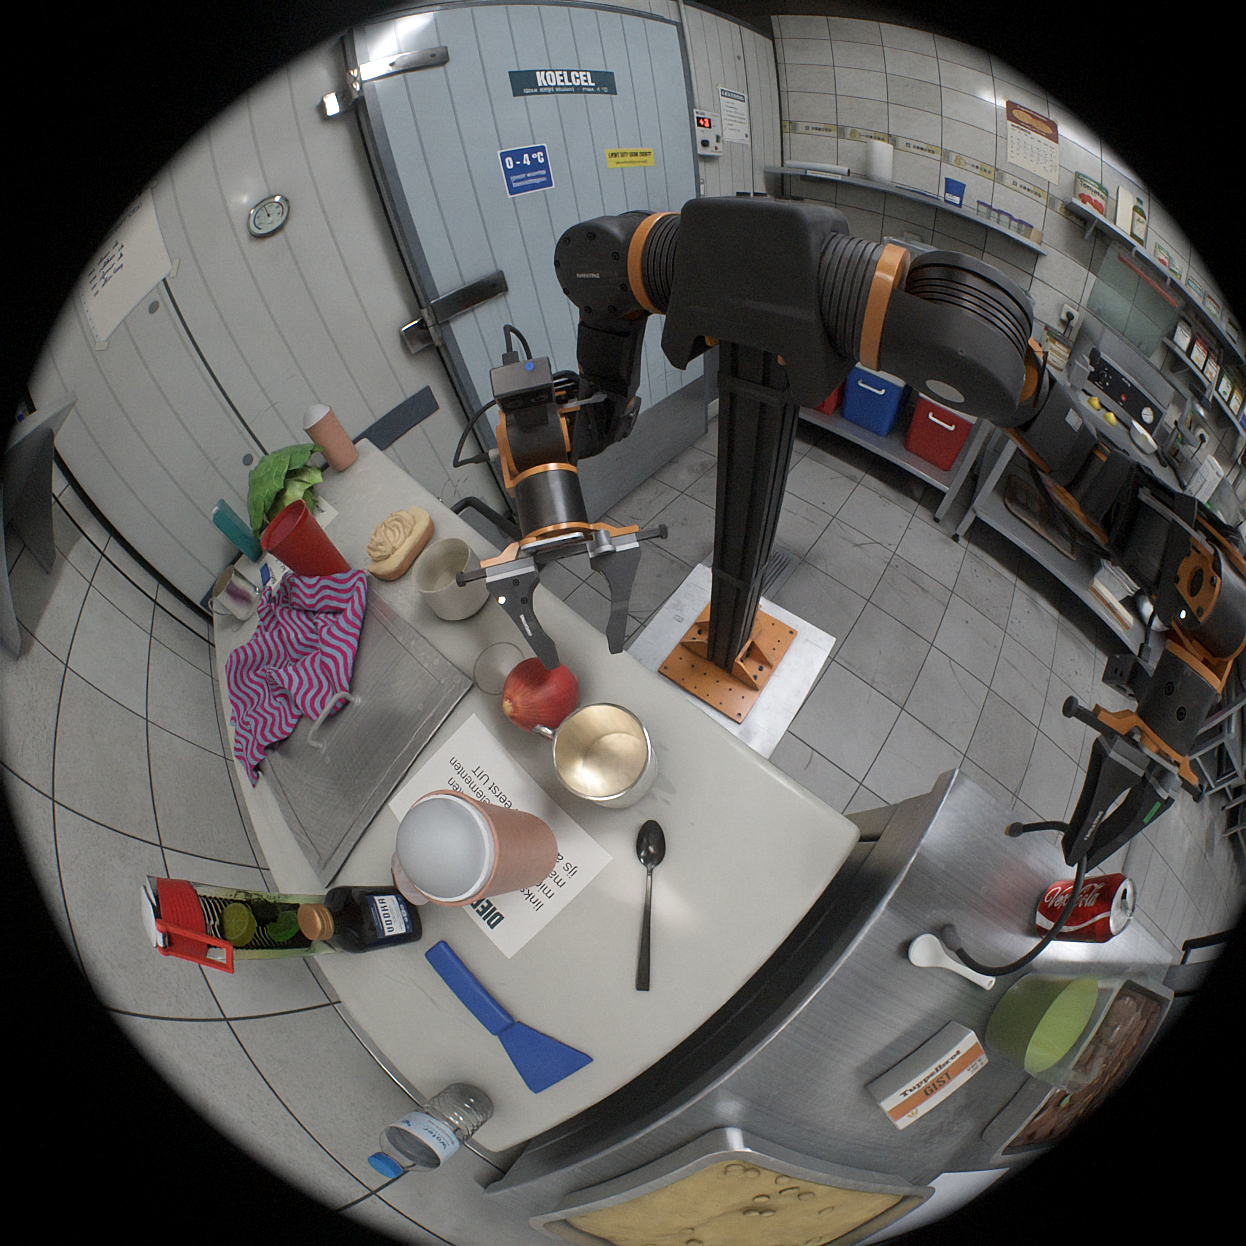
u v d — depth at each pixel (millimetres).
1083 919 131
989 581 1376
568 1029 244
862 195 982
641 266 245
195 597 598
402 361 782
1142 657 141
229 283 296
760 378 295
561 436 309
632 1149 142
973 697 1157
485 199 561
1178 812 559
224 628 540
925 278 156
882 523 1574
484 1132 159
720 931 287
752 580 536
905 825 325
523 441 304
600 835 342
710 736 379
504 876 223
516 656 442
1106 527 179
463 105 297
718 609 664
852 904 301
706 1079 197
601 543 311
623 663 425
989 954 195
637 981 269
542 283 852
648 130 609
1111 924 99
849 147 776
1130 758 109
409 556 516
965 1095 101
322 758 387
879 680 1244
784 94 640
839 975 225
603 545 311
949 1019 171
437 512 584
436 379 891
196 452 458
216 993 117
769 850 319
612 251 247
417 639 457
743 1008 294
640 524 1680
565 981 271
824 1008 211
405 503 610
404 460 964
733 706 777
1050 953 166
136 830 163
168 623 472
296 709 421
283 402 594
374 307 628
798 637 844
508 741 394
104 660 225
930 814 286
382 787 367
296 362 562
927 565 1447
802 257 173
